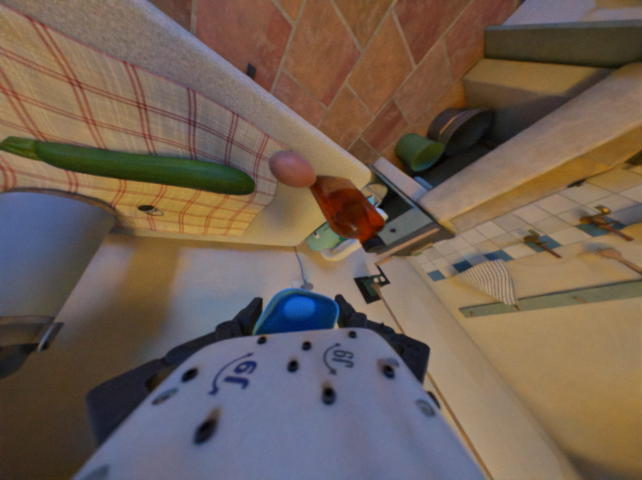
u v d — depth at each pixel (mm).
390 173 1063
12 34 102
